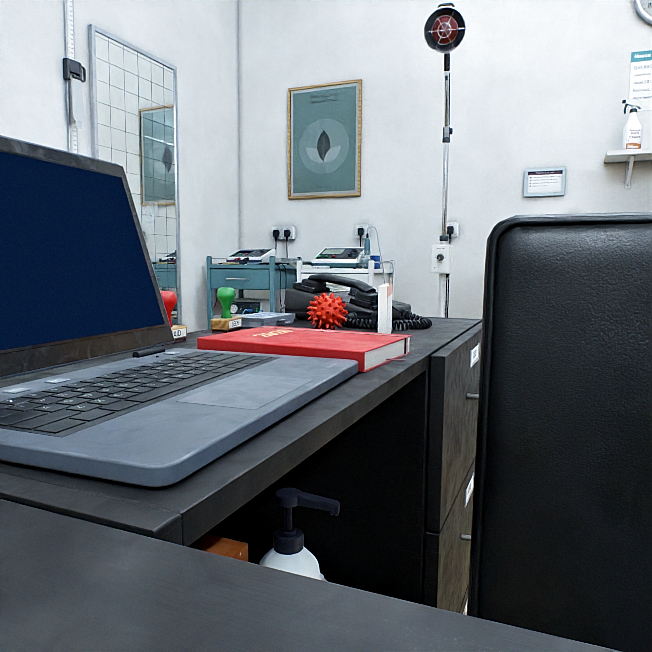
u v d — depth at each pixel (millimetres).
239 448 327
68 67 2398
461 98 3152
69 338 489
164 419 339
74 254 522
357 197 3454
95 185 575
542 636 160
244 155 3735
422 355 672
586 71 2891
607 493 363
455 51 3138
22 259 466
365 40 3334
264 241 3741
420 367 646
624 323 356
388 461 707
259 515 792
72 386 422
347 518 738
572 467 371
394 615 170
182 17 3133
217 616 169
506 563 390
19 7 2201
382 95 3328
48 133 2363
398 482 704
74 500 252
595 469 366
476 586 405
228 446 313
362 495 726
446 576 767
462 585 921
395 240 3387
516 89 3033
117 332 547
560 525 373
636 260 355
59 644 155
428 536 706
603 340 361
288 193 3616
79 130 2514
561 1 2902
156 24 2941
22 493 259
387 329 792
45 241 494
